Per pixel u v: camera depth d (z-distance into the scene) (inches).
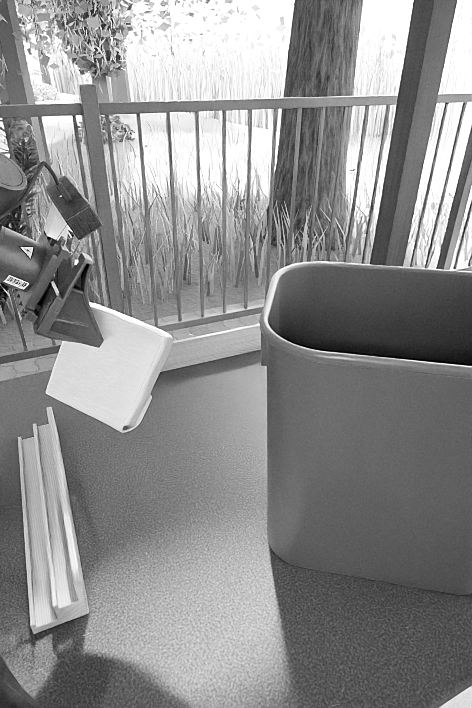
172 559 27.38
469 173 102.16
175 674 22.25
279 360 20.03
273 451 23.34
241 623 24.28
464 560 23.70
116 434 36.50
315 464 21.96
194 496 31.34
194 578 26.38
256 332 45.99
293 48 136.32
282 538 26.00
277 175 151.57
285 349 18.94
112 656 22.91
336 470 21.93
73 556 24.35
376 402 19.33
